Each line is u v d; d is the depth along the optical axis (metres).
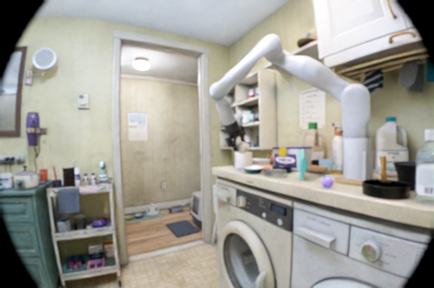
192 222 2.715
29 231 1.027
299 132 1.440
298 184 0.694
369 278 0.480
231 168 1.197
